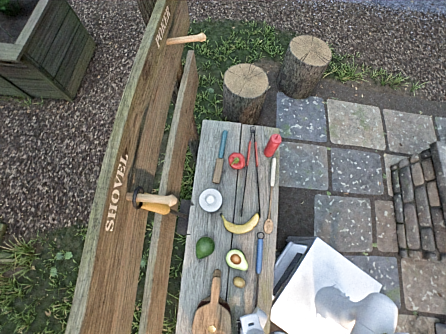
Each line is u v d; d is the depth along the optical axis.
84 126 1.808
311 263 1.022
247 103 1.492
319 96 1.951
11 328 1.340
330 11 2.339
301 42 1.586
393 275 1.495
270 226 0.976
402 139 1.846
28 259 1.444
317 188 1.690
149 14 0.421
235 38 2.142
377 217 1.628
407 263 1.522
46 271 1.451
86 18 2.220
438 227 1.244
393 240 1.574
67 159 1.714
